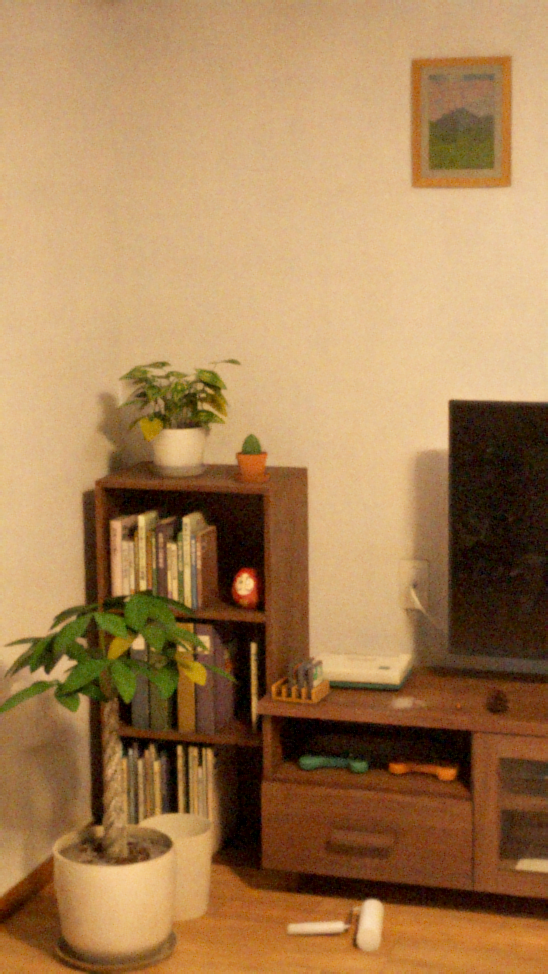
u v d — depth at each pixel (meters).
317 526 4.728
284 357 4.682
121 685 3.818
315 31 4.526
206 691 4.564
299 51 4.545
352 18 4.494
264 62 4.576
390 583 4.695
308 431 4.694
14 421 4.252
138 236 4.745
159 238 4.729
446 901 4.375
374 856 4.297
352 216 4.572
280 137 4.594
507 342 4.509
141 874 3.976
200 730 4.587
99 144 4.642
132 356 4.803
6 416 4.213
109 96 4.689
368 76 4.505
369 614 4.725
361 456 4.664
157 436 4.581
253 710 4.588
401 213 4.535
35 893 4.440
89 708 4.720
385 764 4.436
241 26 4.578
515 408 4.257
